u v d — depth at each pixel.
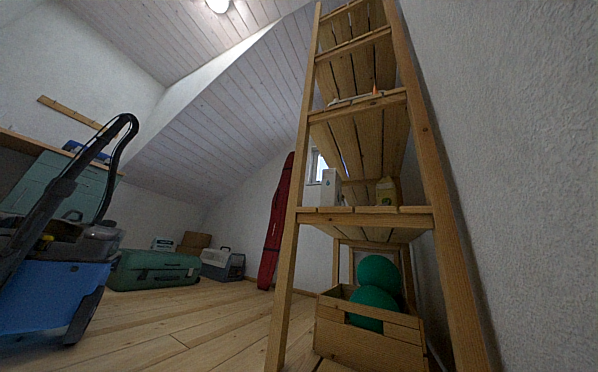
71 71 1.551
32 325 0.442
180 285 1.303
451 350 0.437
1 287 0.400
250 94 1.790
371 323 0.511
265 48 1.550
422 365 0.363
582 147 0.136
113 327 0.633
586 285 0.139
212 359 0.549
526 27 0.175
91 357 0.472
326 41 1.082
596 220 0.130
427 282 0.635
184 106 1.606
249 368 0.533
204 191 2.479
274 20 1.474
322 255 1.702
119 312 0.753
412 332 0.392
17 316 0.429
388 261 0.696
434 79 0.433
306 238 1.851
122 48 1.862
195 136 1.851
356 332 0.438
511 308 0.225
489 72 0.236
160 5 1.462
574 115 0.140
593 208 0.132
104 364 0.456
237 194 2.637
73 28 1.573
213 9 1.398
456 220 0.373
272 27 1.453
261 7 1.400
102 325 0.633
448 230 0.333
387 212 0.399
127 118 0.722
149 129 1.839
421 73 0.530
